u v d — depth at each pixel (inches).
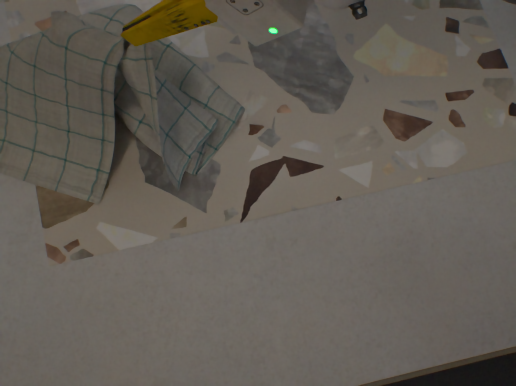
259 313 30.62
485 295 30.89
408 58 34.75
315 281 31.09
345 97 34.04
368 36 35.16
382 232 31.84
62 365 29.88
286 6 24.04
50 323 30.46
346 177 32.67
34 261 31.37
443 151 33.11
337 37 35.14
